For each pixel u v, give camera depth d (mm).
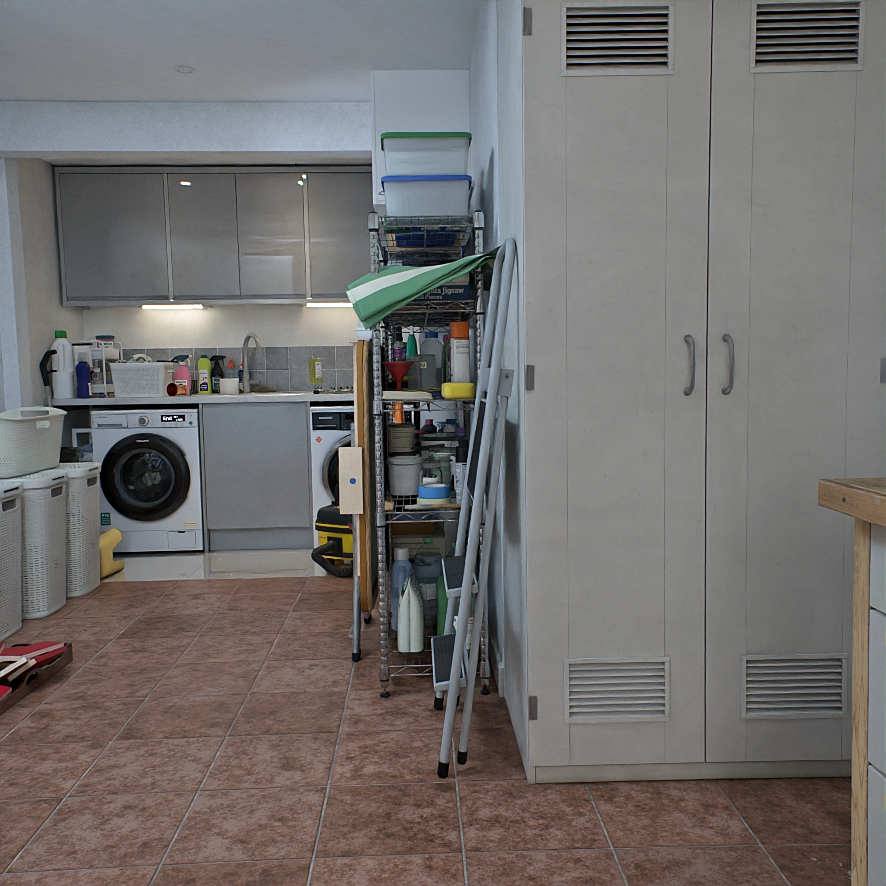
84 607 3997
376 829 2028
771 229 2113
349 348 5707
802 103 2091
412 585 2926
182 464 5038
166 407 5376
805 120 2094
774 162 2100
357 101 4287
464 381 2959
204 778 2304
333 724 2623
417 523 3719
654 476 2155
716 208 2105
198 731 2597
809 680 2218
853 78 2090
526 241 2097
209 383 5548
